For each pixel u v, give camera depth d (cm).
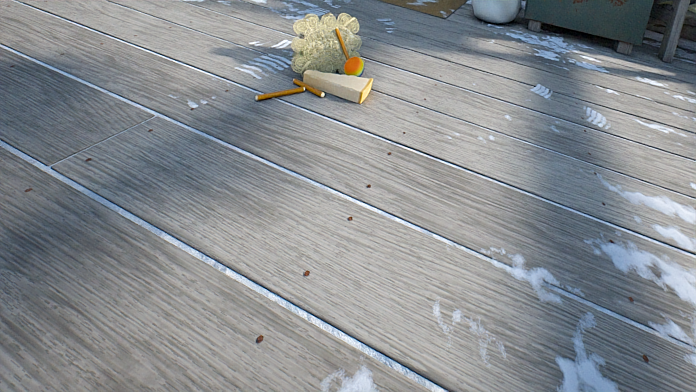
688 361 34.7
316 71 73.9
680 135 80.5
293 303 33.8
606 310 38.5
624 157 67.8
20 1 88.5
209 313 31.6
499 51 115.3
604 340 35.2
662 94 103.5
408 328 33.2
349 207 45.4
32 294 30.7
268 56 82.7
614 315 38.1
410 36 114.2
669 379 32.9
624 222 51.2
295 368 29.0
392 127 63.9
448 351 32.0
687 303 40.7
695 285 43.2
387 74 84.7
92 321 29.6
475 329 34.2
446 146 61.3
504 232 45.9
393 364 30.6
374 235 42.1
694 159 71.6
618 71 117.0
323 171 50.7
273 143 54.5
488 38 127.3
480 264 40.9
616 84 104.8
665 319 38.5
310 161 52.2
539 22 146.3
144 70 68.0
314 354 30.1
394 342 32.0
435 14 145.0
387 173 52.6
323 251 39.1
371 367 29.9
